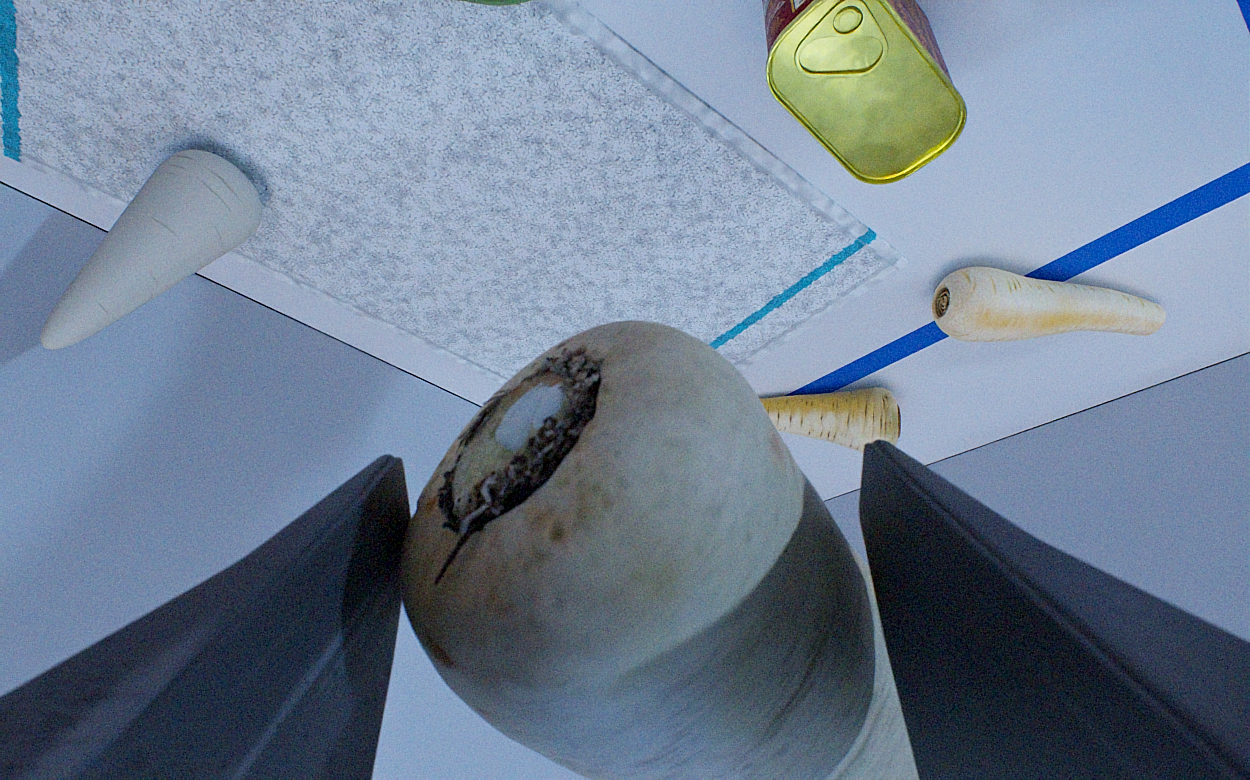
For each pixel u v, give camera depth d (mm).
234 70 397
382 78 395
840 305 527
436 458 632
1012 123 396
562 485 67
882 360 585
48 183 483
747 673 72
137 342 502
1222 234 451
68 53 395
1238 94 373
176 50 389
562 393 77
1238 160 406
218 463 505
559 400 76
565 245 494
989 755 63
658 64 380
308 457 552
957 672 68
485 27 366
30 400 445
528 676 66
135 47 389
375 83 398
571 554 63
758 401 79
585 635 63
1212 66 361
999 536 64
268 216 490
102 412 469
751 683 72
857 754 85
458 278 530
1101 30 350
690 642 66
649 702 69
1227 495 518
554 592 63
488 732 560
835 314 541
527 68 384
